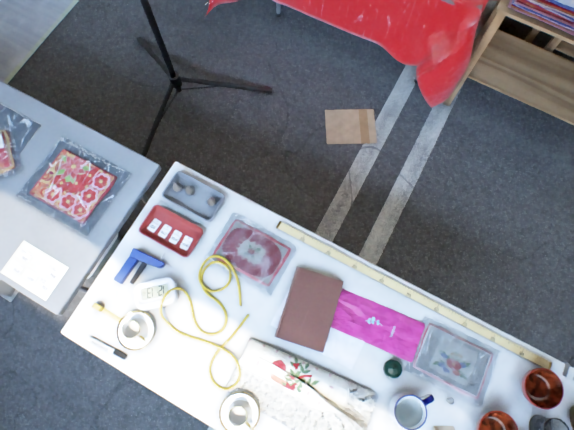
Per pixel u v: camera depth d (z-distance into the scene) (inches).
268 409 55.19
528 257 91.47
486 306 88.34
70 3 111.73
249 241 61.58
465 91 103.88
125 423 81.50
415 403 54.68
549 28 73.20
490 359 56.87
